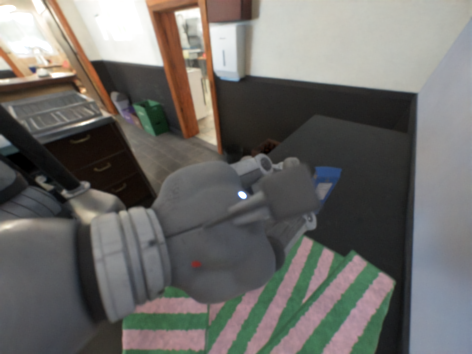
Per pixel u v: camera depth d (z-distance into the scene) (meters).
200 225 0.086
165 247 0.087
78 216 0.527
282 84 1.271
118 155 1.276
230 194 0.102
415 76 0.832
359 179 0.392
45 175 1.031
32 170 1.006
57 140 0.979
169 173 2.058
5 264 0.053
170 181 0.115
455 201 0.225
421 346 0.166
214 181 0.114
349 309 0.206
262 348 0.185
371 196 0.351
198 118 3.290
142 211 0.094
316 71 1.088
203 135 2.818
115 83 3.479
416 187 0.347
